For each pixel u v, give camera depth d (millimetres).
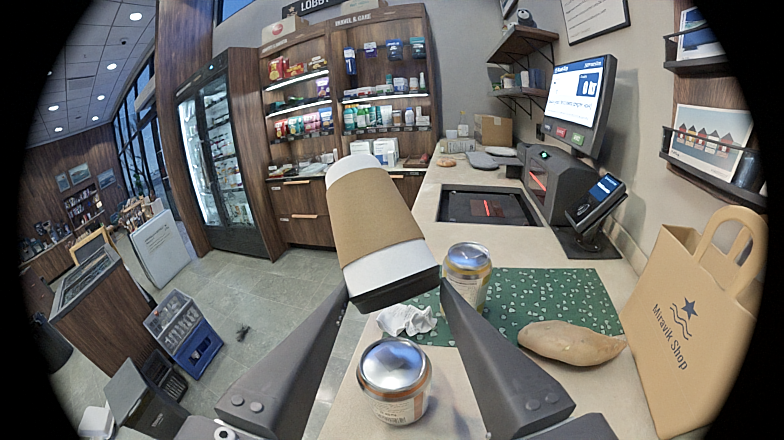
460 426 196
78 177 2200
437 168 1045
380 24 1458
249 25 1565
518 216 656
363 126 1713
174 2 843
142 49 1538
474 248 310
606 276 351
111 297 582
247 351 1228
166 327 807
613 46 271
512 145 1526
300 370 69
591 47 373
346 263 152
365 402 238
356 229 149
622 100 326
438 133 1828
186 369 867
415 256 147
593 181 448
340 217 157
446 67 1574
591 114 368
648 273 195
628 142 348
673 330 113
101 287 520
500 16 1205
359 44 1584
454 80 1615
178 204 1916
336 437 192
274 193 1975
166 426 408
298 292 1749
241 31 1607
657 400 93
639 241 332
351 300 152
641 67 206
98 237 941
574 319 290
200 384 912
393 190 167
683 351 85
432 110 1493
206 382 941
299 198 1935
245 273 1979
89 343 355
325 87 1614
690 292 99
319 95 1649
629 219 378
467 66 1527
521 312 332
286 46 1411
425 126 1576
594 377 191
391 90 1565
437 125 1730
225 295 1702
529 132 1236
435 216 648
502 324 320
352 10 1231
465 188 854
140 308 798
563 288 356
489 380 66
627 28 188
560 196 496
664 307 143
